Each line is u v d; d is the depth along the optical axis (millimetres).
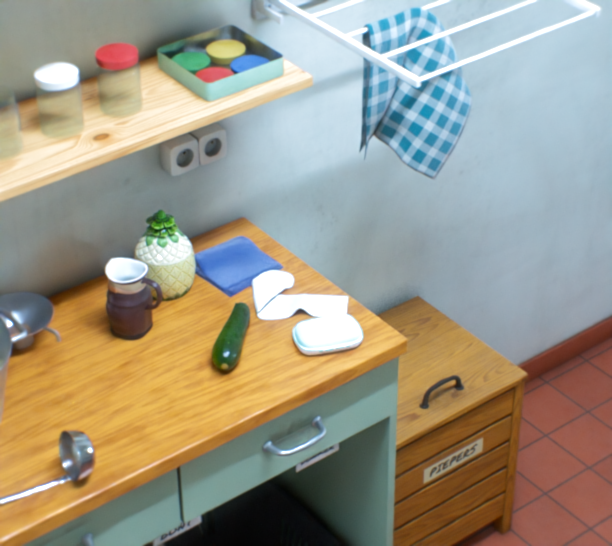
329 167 3213
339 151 3209
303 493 3310
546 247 3838
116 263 2759
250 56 2744
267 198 3141
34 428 2591
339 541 3254
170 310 2858
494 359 3373
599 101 3689
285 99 3042
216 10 2828
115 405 2638
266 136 3057
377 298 3516
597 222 3926
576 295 4024
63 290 2917
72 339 2789
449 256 3610
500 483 3491
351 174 3265
